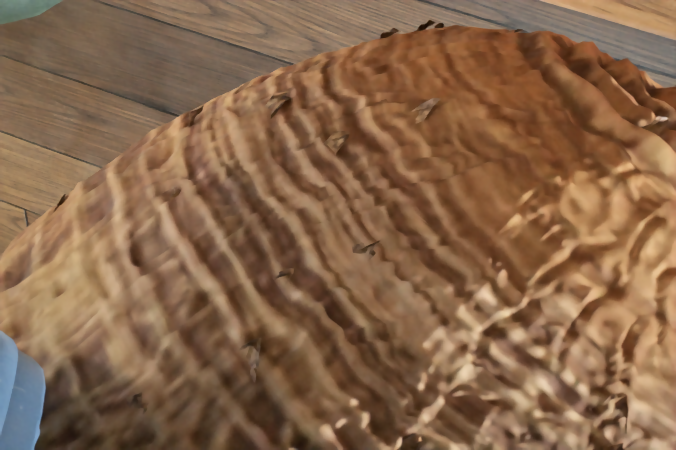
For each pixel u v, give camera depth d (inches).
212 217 5.62
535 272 5.31
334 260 5.37
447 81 5.83
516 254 5.35
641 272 5.42
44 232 6.13
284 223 5.48
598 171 5.56
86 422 5.38
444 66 5.96
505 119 5.65
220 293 5.41
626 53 68.89
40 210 96.95
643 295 5.39
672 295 5.43
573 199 5.48
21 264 6.16
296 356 5.23
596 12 13.43
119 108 86.91
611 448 5.18
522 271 5.32
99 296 5.61
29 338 5.70
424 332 5.22
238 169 5.75
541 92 5.81
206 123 6.08
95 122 88.69
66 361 5.53
